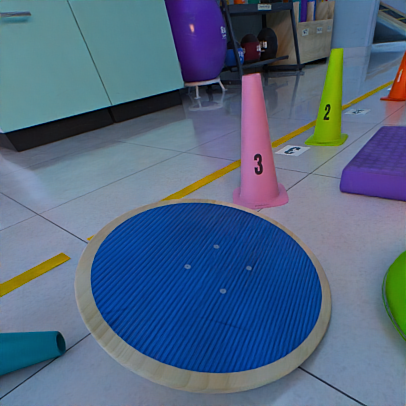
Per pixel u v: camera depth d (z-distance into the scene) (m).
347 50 2.867
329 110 0.811
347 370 0.299
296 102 1.415
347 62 2.565
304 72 2.330
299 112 1.240
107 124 1.458
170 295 0.290
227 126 1.182
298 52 2.424
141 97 1.491
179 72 1.600
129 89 1.427
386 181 0.539
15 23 1.022
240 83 2.057
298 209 0.576
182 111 1.557
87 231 0.600
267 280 0.343
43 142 1.277
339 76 0.756
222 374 0.252
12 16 0.987
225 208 0.417
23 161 1.098
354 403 0.272
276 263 0.367
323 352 0.318
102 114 1.419
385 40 3.889
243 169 0.570
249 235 0.390
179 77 1.613
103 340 0.243
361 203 0.567
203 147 0.985
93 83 1.293
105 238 0.317
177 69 1.583
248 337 0.283
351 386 0.285
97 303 0.263
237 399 0.288
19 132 1.196
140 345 0.248
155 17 1.379
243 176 0.581
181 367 0.245
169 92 1.652
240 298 0.313
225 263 0.342
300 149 0.858
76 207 0.703
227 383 0.248
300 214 0.560
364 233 0.487
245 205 0.604
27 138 1.226
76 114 1.293
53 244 0.573
